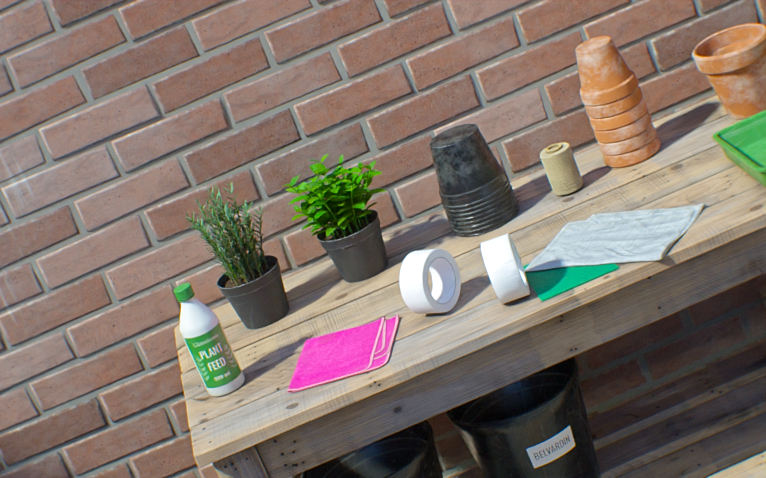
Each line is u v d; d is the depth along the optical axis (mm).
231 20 3713
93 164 3756
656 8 3825
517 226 3662
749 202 3367
